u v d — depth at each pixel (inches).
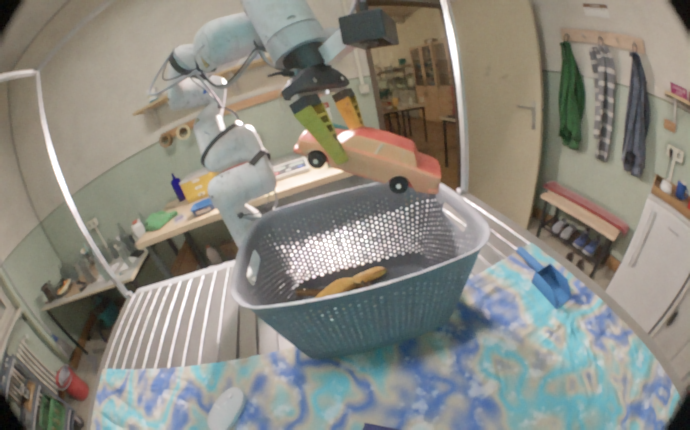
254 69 56.60
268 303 15.49
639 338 6.65
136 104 48.21
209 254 66.87
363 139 10.40
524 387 10.00
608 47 22.60
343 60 62.43
